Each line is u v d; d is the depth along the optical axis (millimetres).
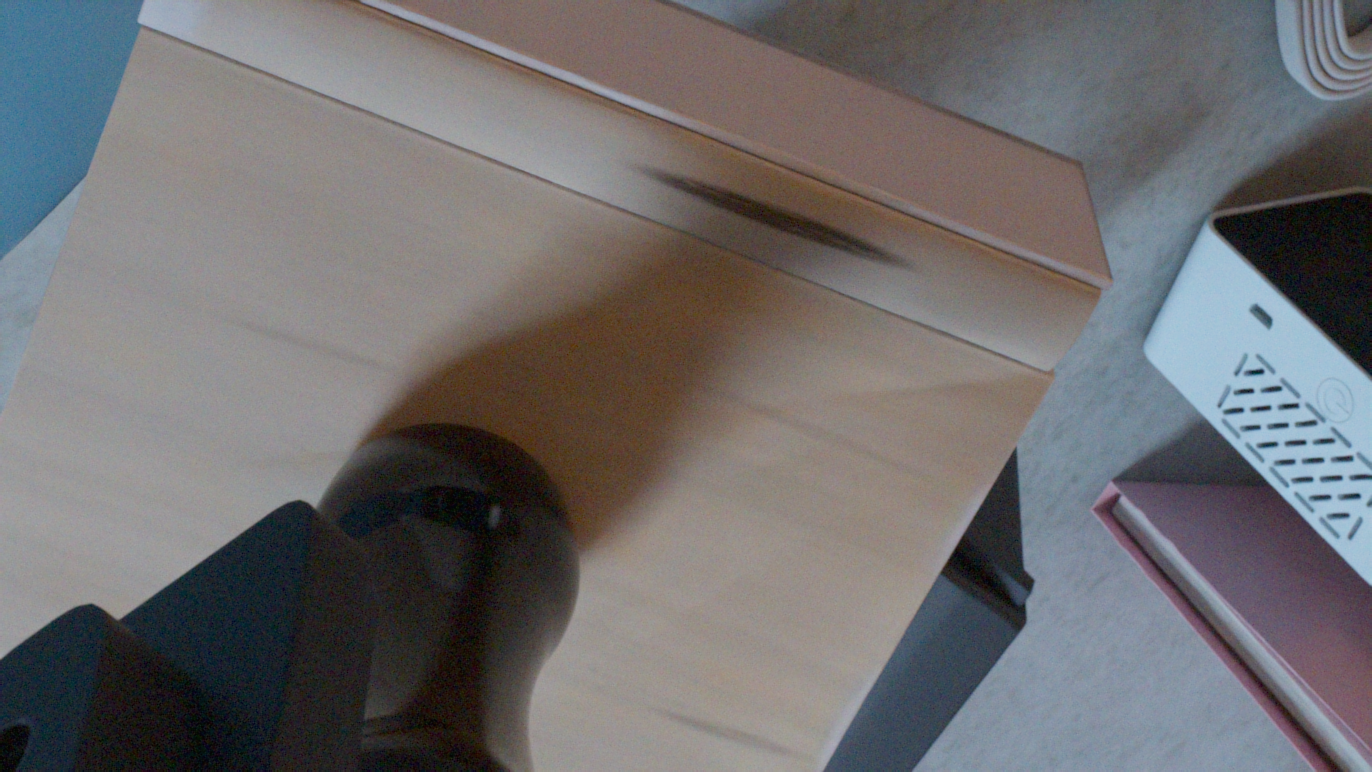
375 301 200
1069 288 192
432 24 188
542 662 194
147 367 204
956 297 193
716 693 214
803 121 196
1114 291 629
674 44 199
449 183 194
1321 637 664
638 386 201
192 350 203
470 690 178
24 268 441
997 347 196
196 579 157
